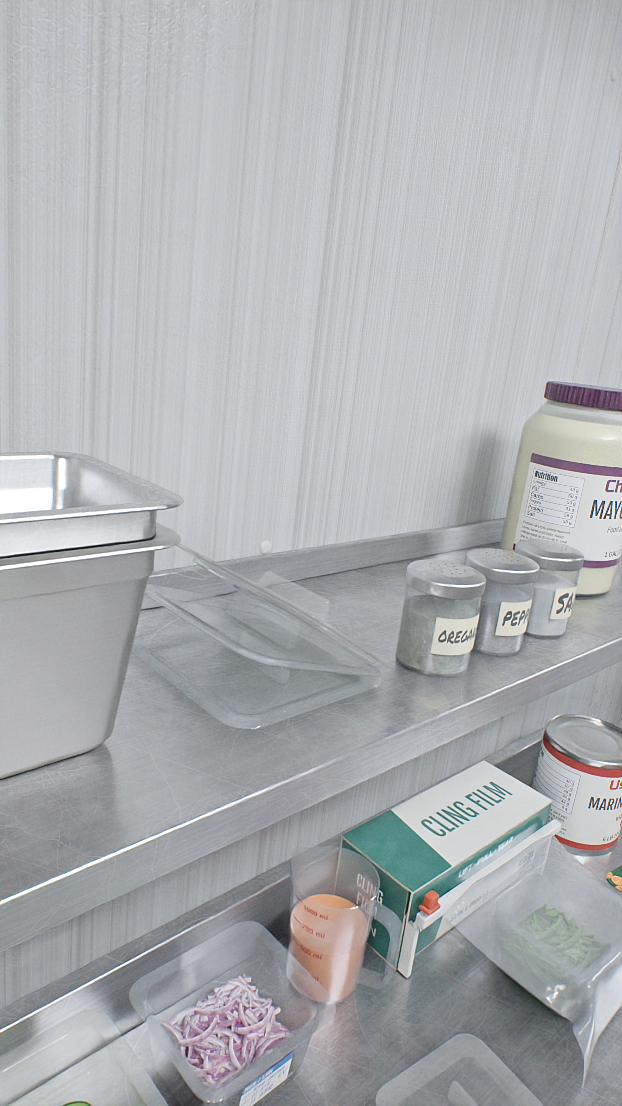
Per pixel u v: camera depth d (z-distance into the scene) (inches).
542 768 49.46
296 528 33.39
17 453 20.38
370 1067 32.76
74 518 15.91
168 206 24.94
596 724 51.48
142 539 17.25
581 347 45.15
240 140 26.02
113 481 19.27
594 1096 32.66
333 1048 33.43
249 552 31.90
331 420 32.91
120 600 17.49
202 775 18.68
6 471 19.99
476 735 50.72
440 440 38.59
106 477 19.53
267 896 37.29
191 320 26.77
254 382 29.46
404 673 25.66
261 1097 30.00
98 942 32.55
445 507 40.61
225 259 26.99
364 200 30.55
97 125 22.67
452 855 39.24
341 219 30.04
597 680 62.46
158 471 27.67
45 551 15.70
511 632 27.77
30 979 30.58
